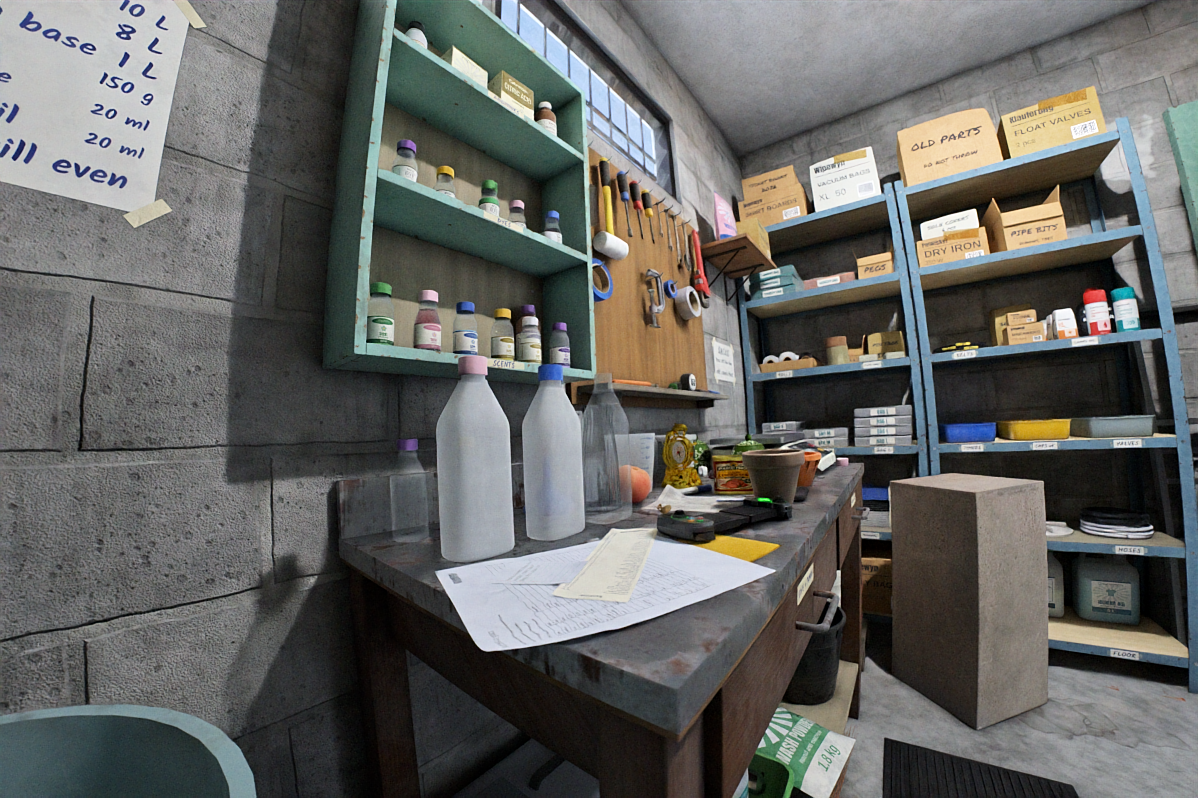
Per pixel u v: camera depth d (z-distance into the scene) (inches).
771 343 92.58
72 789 8.88
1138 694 40.33
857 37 62.09
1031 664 42.01
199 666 16.78
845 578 47.80
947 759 36.88
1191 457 40.56
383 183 21.48
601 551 19.75
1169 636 43.87
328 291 23.06
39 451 13.41
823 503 27.64
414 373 27.07
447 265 30.47
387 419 26.23
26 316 13.32
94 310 15.06
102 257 15.31
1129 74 52.28
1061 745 35.80
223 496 18.58
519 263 34.61
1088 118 47.67
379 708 20.96
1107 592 49.89
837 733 33.28
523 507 30.55
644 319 51.52
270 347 20.93
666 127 66.90
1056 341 50.06
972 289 67.62
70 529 13.92
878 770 37.25
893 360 64.19
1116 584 49.31
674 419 57.13
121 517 15.30
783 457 26.55
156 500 16.38
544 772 25.00
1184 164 40.50
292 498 21.21
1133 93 52.12
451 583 15.79
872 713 46.00
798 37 62.92
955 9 55.26
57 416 13.93
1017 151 53.53
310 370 22.59
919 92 72.43
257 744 18.05
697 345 63.40
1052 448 49.99
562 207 37.37
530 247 31.60
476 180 33.07
